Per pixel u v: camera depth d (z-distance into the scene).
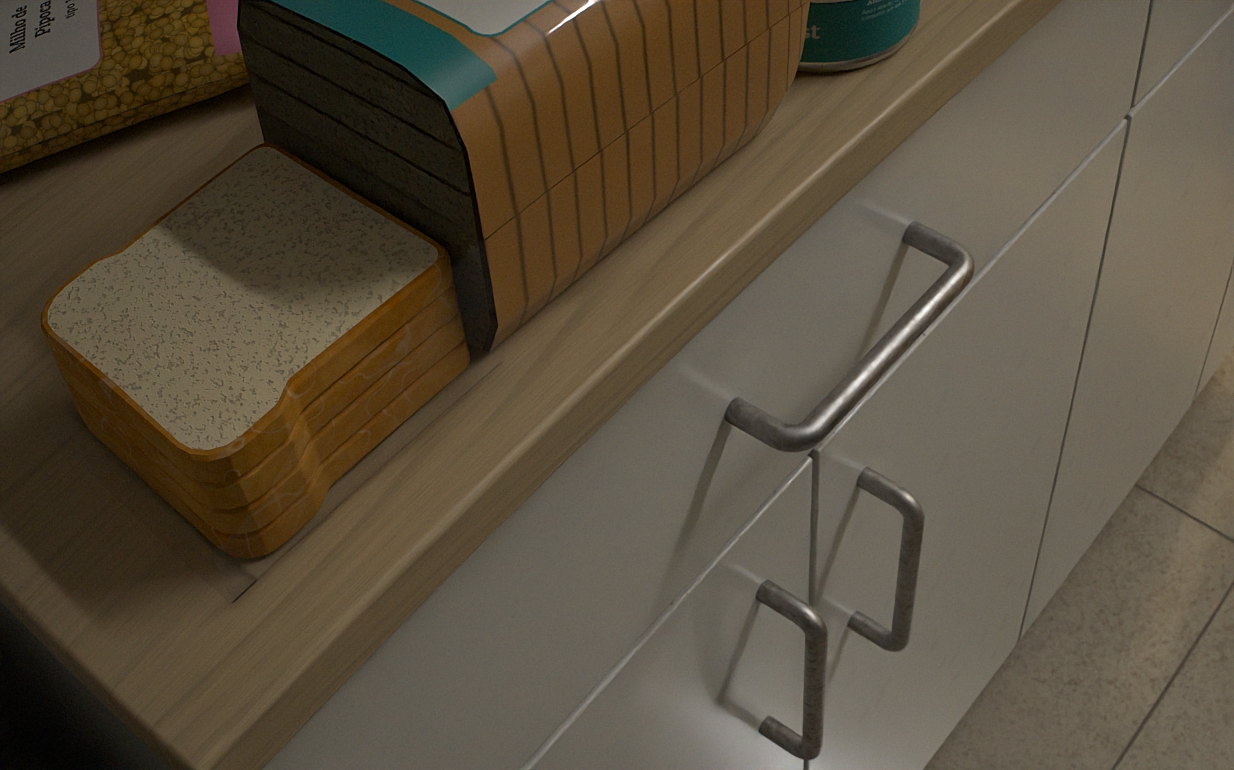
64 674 0.518
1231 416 1.655
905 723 1.124
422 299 0.454
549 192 0.463
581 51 0.441
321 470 0.455
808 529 0.759
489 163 0.432
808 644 0.743
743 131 0.539
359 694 0.486
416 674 0.511
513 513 0.515
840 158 0.560
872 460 0.787
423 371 0.474
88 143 0.567
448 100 0.412
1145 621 1.501
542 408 0.486
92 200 0.546
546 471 0.495
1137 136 0.899
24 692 0.692
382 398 0.463
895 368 0.751
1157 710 1.444
